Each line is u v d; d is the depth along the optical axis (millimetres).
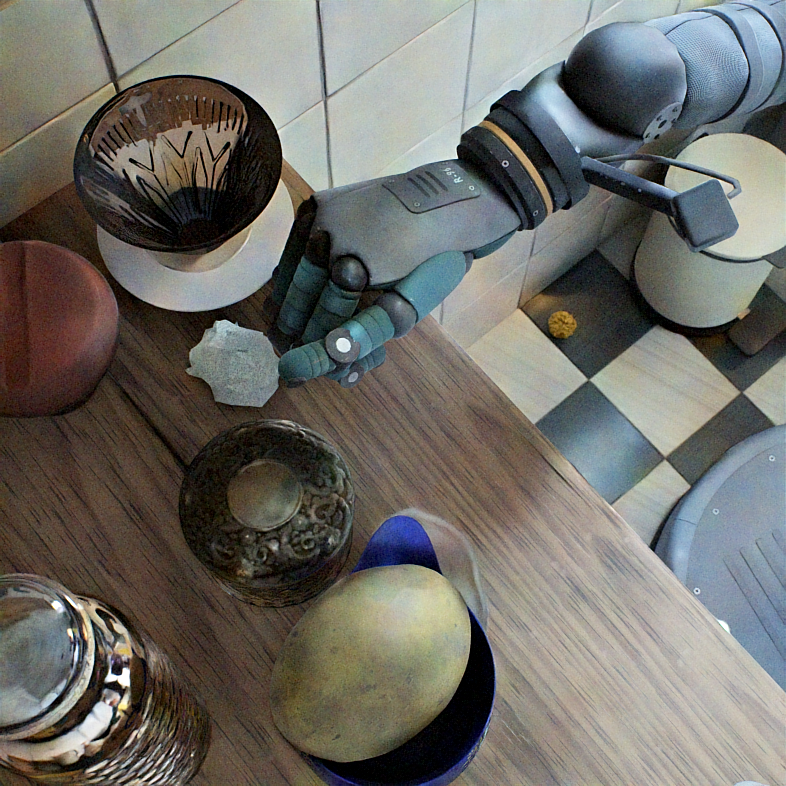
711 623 664
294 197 758
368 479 689
